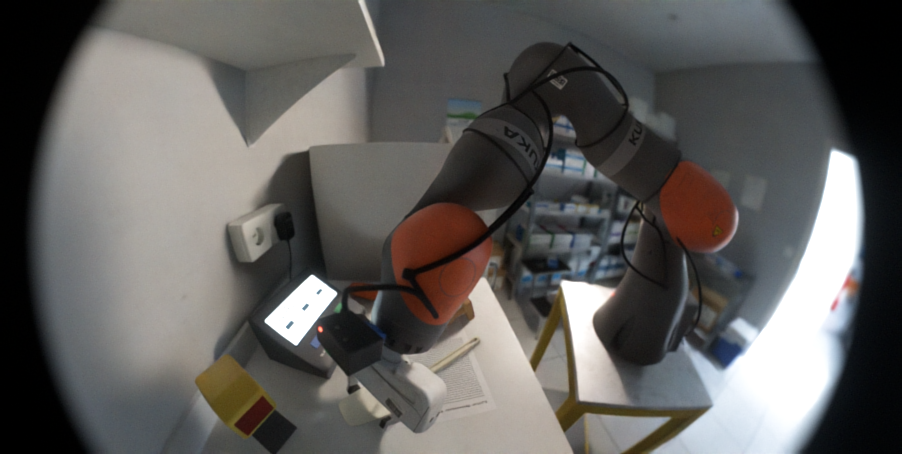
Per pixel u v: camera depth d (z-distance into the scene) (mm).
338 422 252
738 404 511
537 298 1648
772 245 685
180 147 181
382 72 1518
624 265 2165
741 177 957
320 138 728
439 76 1594
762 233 786
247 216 356
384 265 269
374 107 1633
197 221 234
